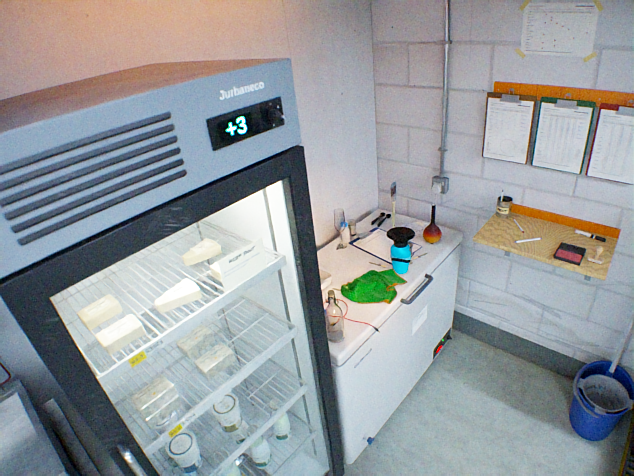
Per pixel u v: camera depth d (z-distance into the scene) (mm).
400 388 2072
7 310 1139
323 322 1240
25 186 542
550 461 1798
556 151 1704
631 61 1384
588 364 1960
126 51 1203
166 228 738
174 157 714
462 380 2288
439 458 1897
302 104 1855
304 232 1049
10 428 1063
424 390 2261
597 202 1708
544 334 2197
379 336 1680
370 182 2481
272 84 836
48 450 907
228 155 803
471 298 2447
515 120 1767
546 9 1501
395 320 1760
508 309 2294
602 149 1569
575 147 1641
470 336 2581
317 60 1847
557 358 2203
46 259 600
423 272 1858
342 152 2185
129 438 796
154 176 695
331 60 1918
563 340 2127
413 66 2020
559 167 1725
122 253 684
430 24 1857
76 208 607
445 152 2125
